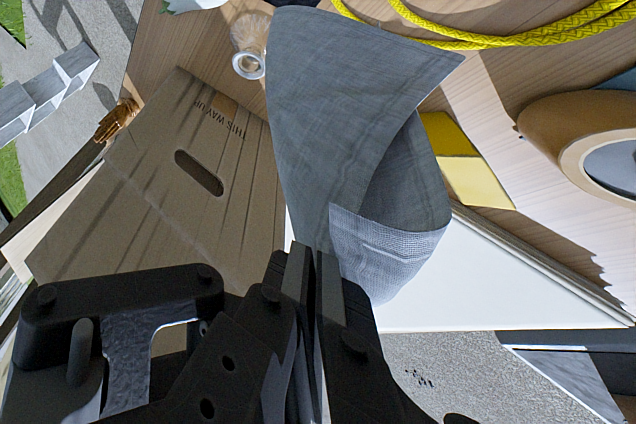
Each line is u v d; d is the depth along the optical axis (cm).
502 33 23.2
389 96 12.8
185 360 6.2
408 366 129.2
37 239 28.5
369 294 7.7
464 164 23.3
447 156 23.9
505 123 25.3
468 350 106.8
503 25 23.0
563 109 21.1
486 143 26.8
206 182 53.4
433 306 34.1
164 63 53.3
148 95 61.2
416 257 7.2
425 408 132.6
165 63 53.1
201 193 30.0
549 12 21.2
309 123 13.5
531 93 23.5
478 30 24.1
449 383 118.3
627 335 65.6
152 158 32.4
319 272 7.3
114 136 81.2
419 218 8.6
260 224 28.5
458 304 32.0
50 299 5.5
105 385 5.2
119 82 197.1
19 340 5.0
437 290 33.0
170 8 40.4
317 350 6.4
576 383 74.5
